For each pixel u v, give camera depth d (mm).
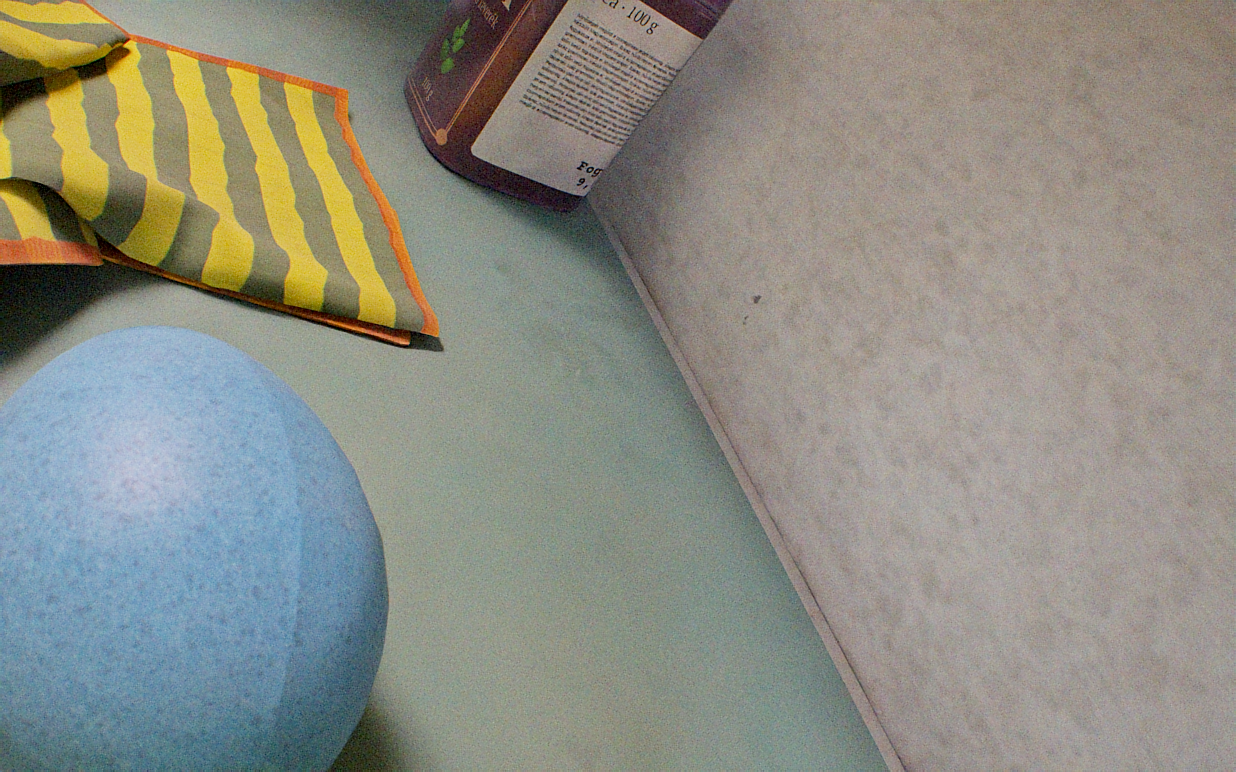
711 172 342
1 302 147
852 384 270
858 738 223
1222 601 176
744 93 336
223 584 81
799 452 281
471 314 254
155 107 213
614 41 296
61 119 169
